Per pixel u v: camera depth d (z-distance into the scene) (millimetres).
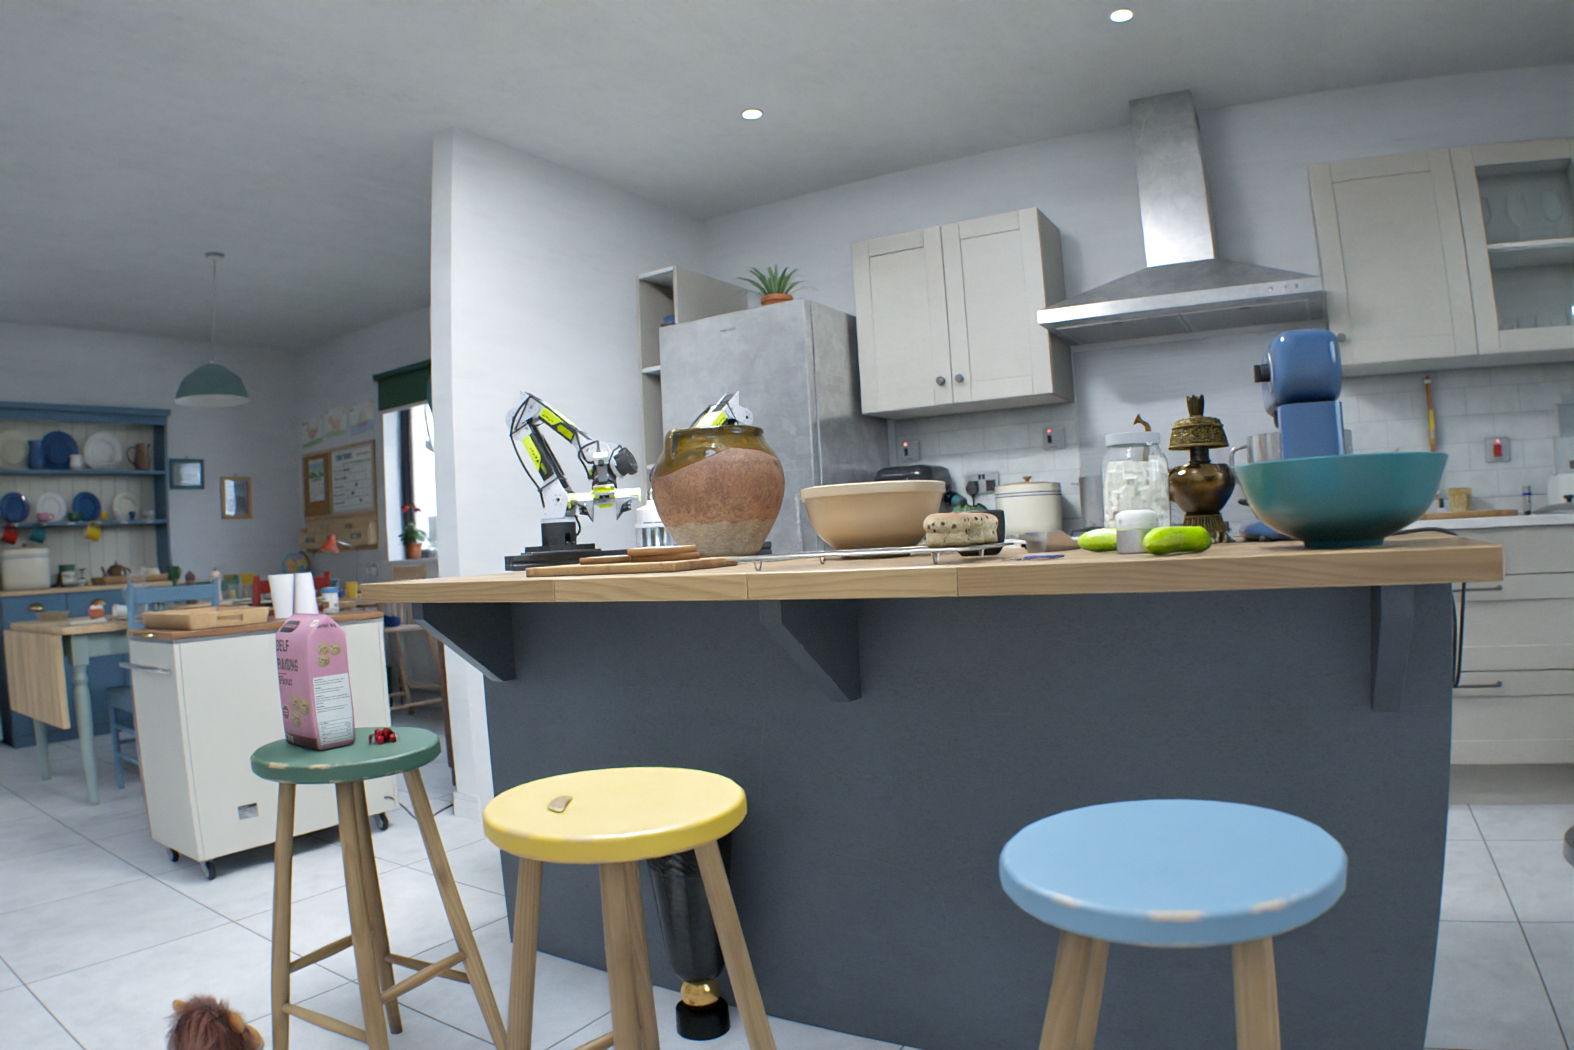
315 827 2857
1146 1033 1415
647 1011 1305
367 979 1348
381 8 2392
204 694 2559
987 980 1560
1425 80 2929
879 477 3841
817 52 2936
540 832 1007
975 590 1228
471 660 2029
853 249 3835
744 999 1157
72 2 1995
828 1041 1684
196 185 3393
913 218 4045
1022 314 3491
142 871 2592
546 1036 1723
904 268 3730
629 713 1947
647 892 1947
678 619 1871
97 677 4858
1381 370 3005
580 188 3847
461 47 2688
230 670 2641
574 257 3814
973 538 1405
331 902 2428
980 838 1562
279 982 1433
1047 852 860
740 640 1797
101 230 3656
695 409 3804
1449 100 2891
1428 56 2758
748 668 1790
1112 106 3375
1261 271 2956
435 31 2569
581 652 2010
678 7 2596
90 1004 1689
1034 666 1507
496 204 3438
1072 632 1473
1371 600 1209
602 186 3968
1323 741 1276
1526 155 2522
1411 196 2746
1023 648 1516
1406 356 2791
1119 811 964
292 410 6559
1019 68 3074
